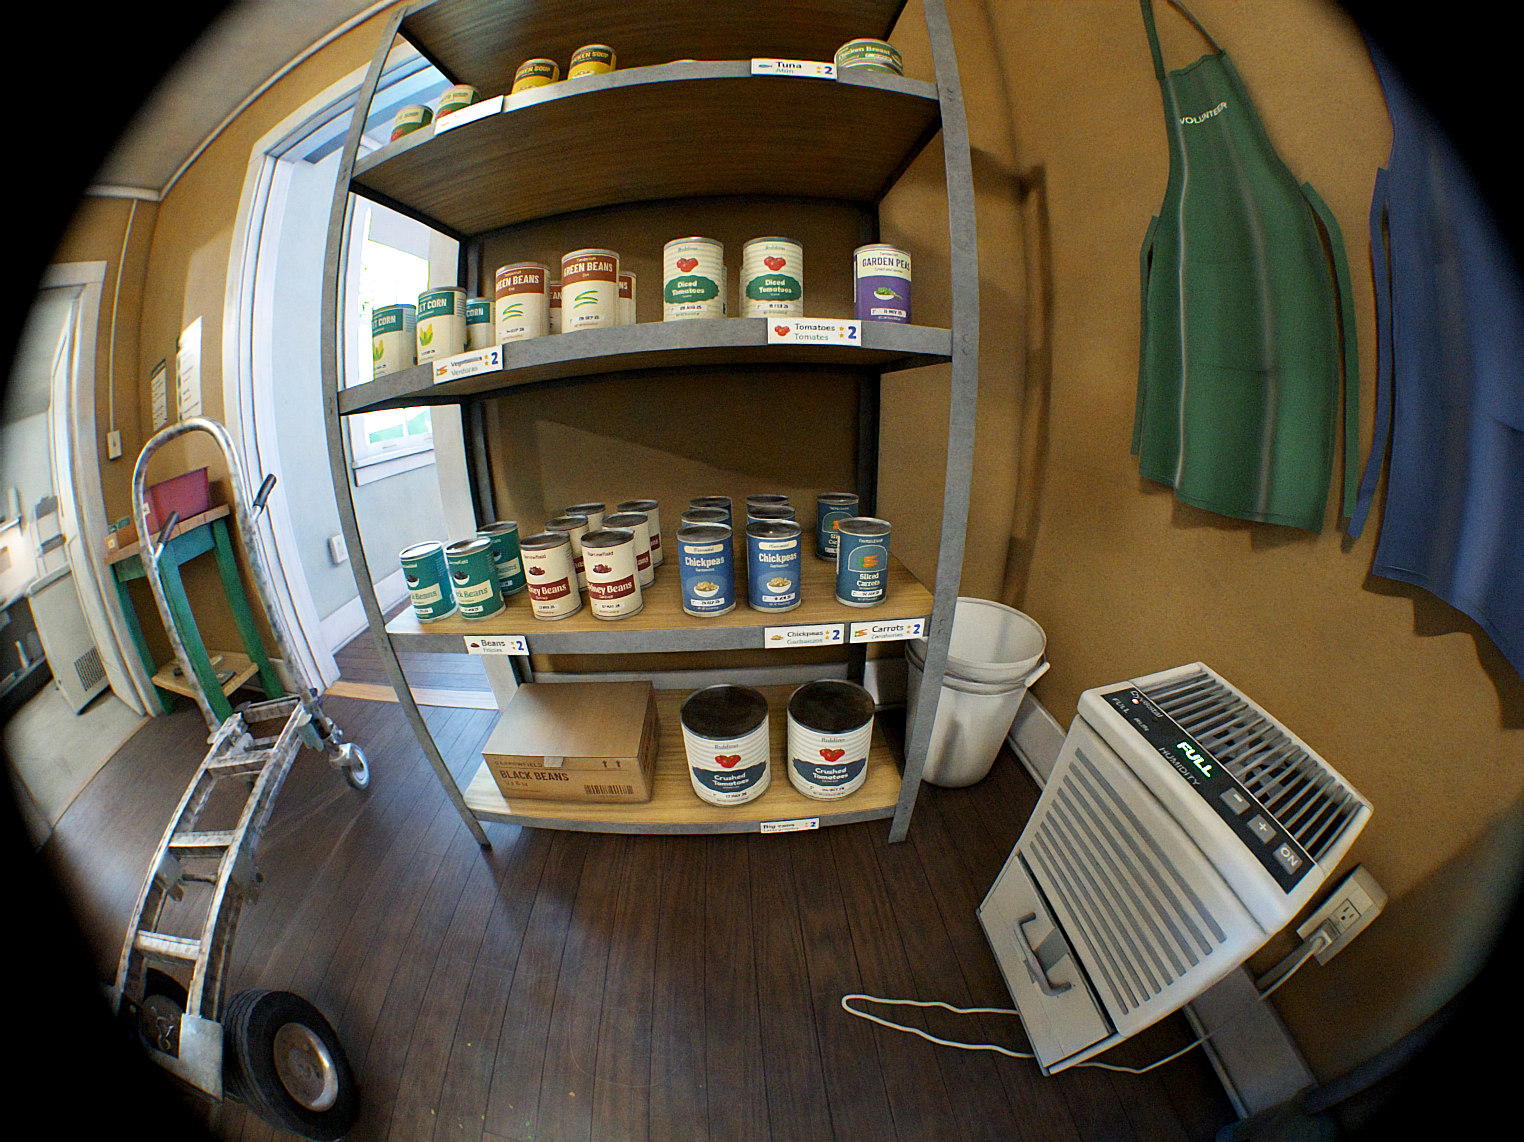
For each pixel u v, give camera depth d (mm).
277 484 879
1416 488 133
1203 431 442
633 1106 308
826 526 804
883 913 651
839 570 644
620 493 953
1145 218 448
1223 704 361
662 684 1123
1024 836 509
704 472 957
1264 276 261
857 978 535
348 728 956
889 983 521
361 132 231
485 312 518
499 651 560
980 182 742
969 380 493
